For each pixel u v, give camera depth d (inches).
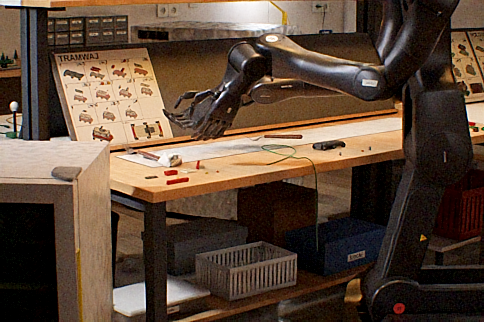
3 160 79.98
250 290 122.95
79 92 107.44
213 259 125.96
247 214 142.52
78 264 74.12
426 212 97.17
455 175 95.11
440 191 97.23
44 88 106.29
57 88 106.06
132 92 111.82
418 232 97.57
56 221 72.26
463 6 250.37
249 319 136.49
